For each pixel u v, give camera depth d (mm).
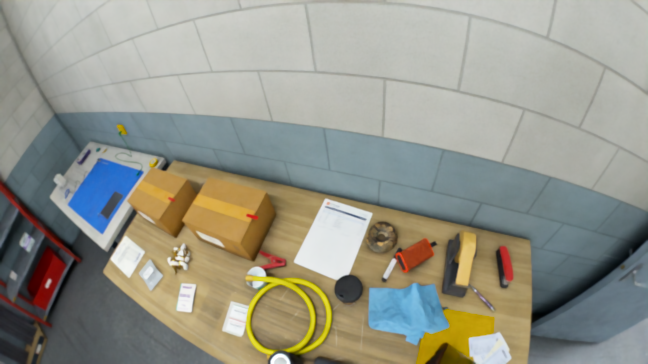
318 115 850
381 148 858
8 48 1049
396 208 1066
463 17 456
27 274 1655
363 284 898
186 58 837
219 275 990
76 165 1714
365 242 993
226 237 911
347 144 902
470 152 722
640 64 231
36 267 1764
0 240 1171
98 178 1516
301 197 1160
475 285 816
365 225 1034
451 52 533
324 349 784
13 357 1167
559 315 947
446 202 925
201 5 649
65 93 1424
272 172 1196
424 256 868
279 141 1018
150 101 1114
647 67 216
